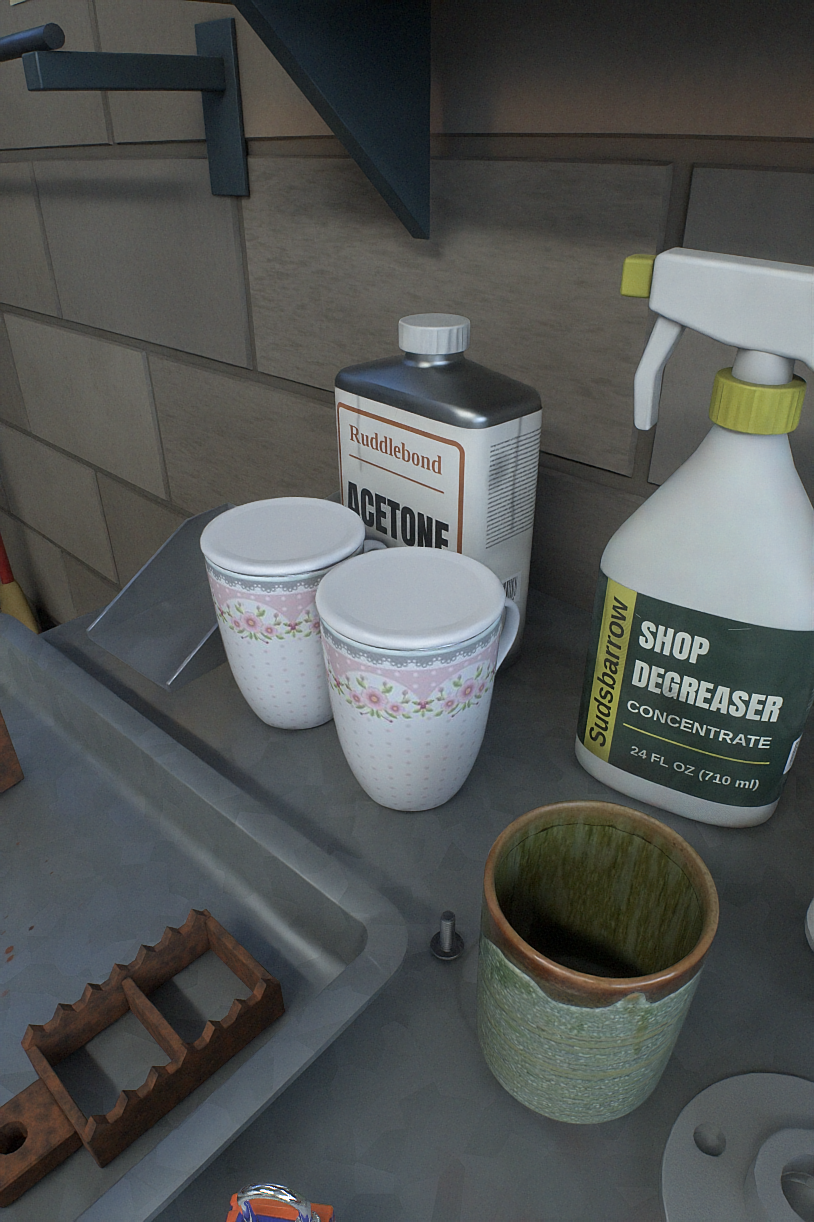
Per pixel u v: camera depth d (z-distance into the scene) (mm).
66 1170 248
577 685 479
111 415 991
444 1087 276
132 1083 274
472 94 479
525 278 506
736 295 284
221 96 624
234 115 623
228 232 693
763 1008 298
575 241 472
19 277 1028
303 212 621
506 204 494
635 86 411
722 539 315
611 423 504
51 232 920
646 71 404
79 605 1354
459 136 501
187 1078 265
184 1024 294
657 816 386
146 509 1025
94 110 765
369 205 571
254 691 424
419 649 323
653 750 373
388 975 277
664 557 330
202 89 605
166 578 560
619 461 511
